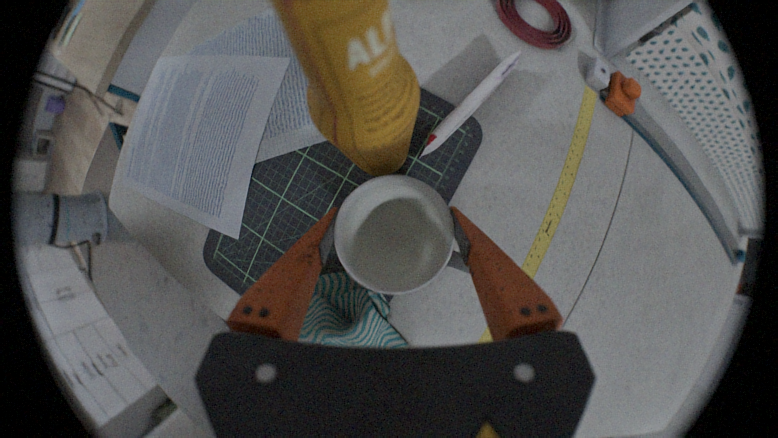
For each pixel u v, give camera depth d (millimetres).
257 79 244
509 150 236
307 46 51
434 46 238
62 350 541
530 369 55
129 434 634
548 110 234
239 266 245
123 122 1219
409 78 96
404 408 50
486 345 67
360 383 57
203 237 249
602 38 225
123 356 961
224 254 246
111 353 893
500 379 55
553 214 234
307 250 127
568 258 233
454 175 236
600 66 208
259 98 243
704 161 218
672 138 223
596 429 228
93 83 265
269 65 244
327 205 241
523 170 236
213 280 249
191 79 249
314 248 130
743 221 184
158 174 251
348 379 58
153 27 327
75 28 281
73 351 620
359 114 89
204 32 250
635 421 223
